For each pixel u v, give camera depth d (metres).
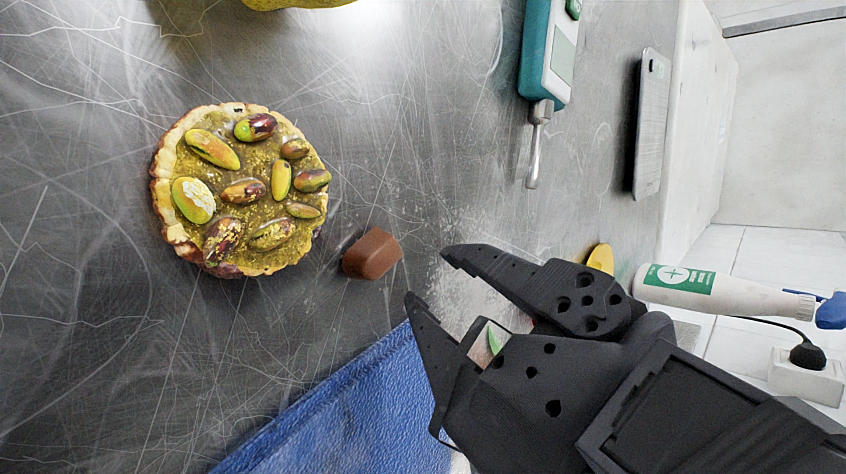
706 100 1.051
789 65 1.545
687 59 0.781
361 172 0.204
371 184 0.211
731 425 0.066
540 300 0.114
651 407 0.074
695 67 0.861
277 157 0.153
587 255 0.491
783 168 1.624
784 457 0.058
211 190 0.136
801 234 1.548
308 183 0.159
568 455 0.089
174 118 0.138
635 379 0.078
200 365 0.156
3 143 0.108
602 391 0.090
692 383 0.073
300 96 0.173
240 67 0.153
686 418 0.070
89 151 0.122
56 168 0.117
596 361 0.094
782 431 0.060
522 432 0.097
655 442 0.070
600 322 0.101
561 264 0.118
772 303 0.579
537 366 0.101
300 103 0.174
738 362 0.703
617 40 0.476
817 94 1.510
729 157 1.736
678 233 0.976
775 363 0.615
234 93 0.152
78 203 0.122
